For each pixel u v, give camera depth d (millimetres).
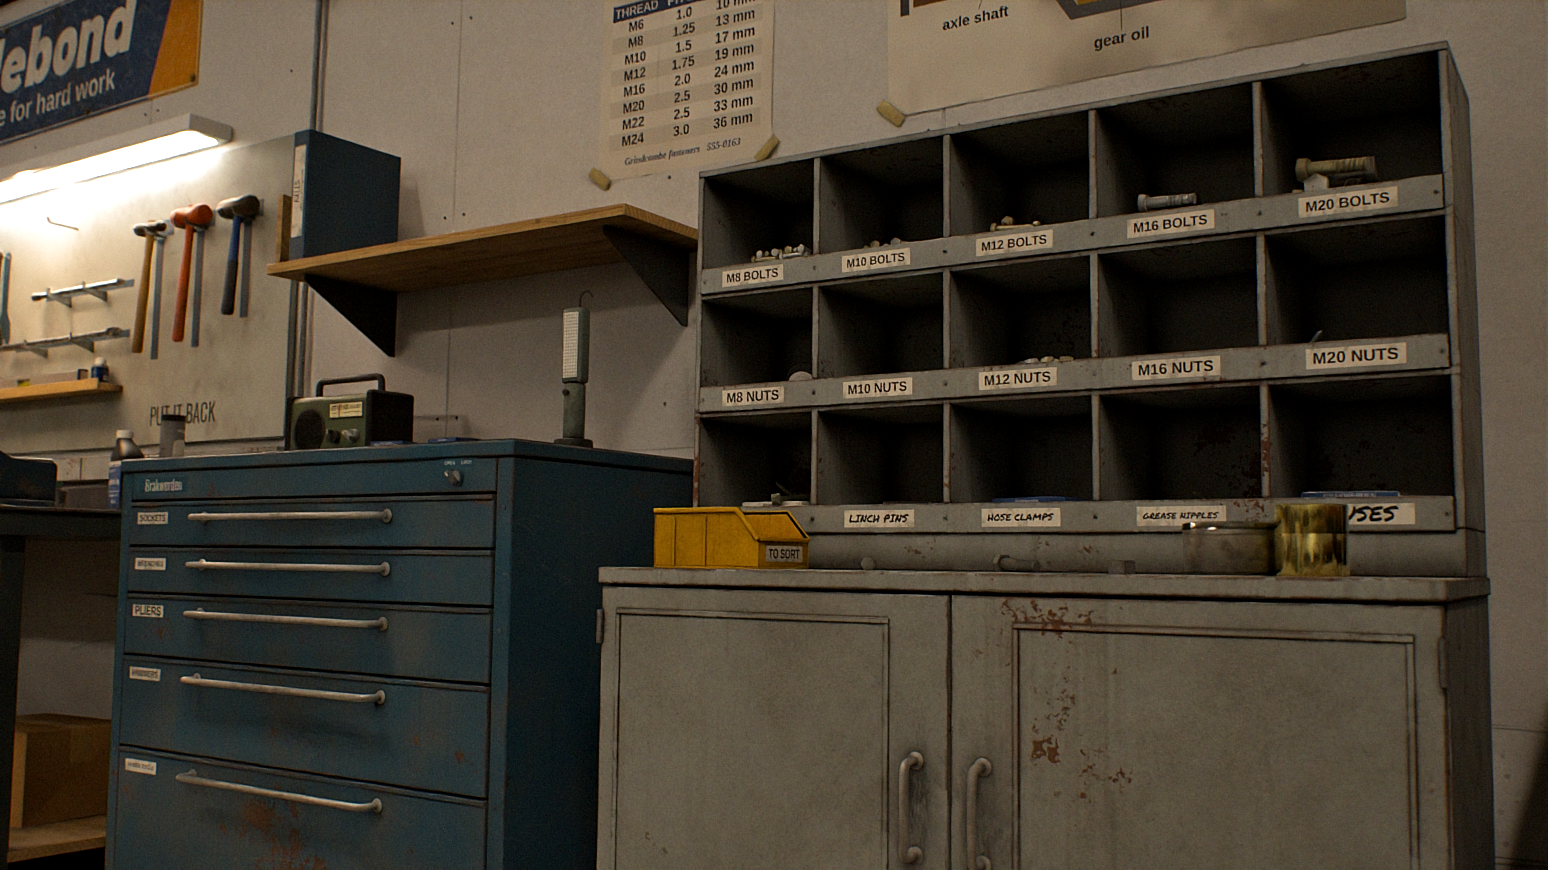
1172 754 1563
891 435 2335
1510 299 1882
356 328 3199
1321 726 1477
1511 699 1840
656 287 2579
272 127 3442
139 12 3819
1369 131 1950
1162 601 1585
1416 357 1664
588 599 2232
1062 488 2159
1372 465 1911
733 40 2658
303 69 3394
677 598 1966
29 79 4127
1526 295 1872
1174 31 2178
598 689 2244
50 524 2689
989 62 2353
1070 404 2001
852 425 2226
